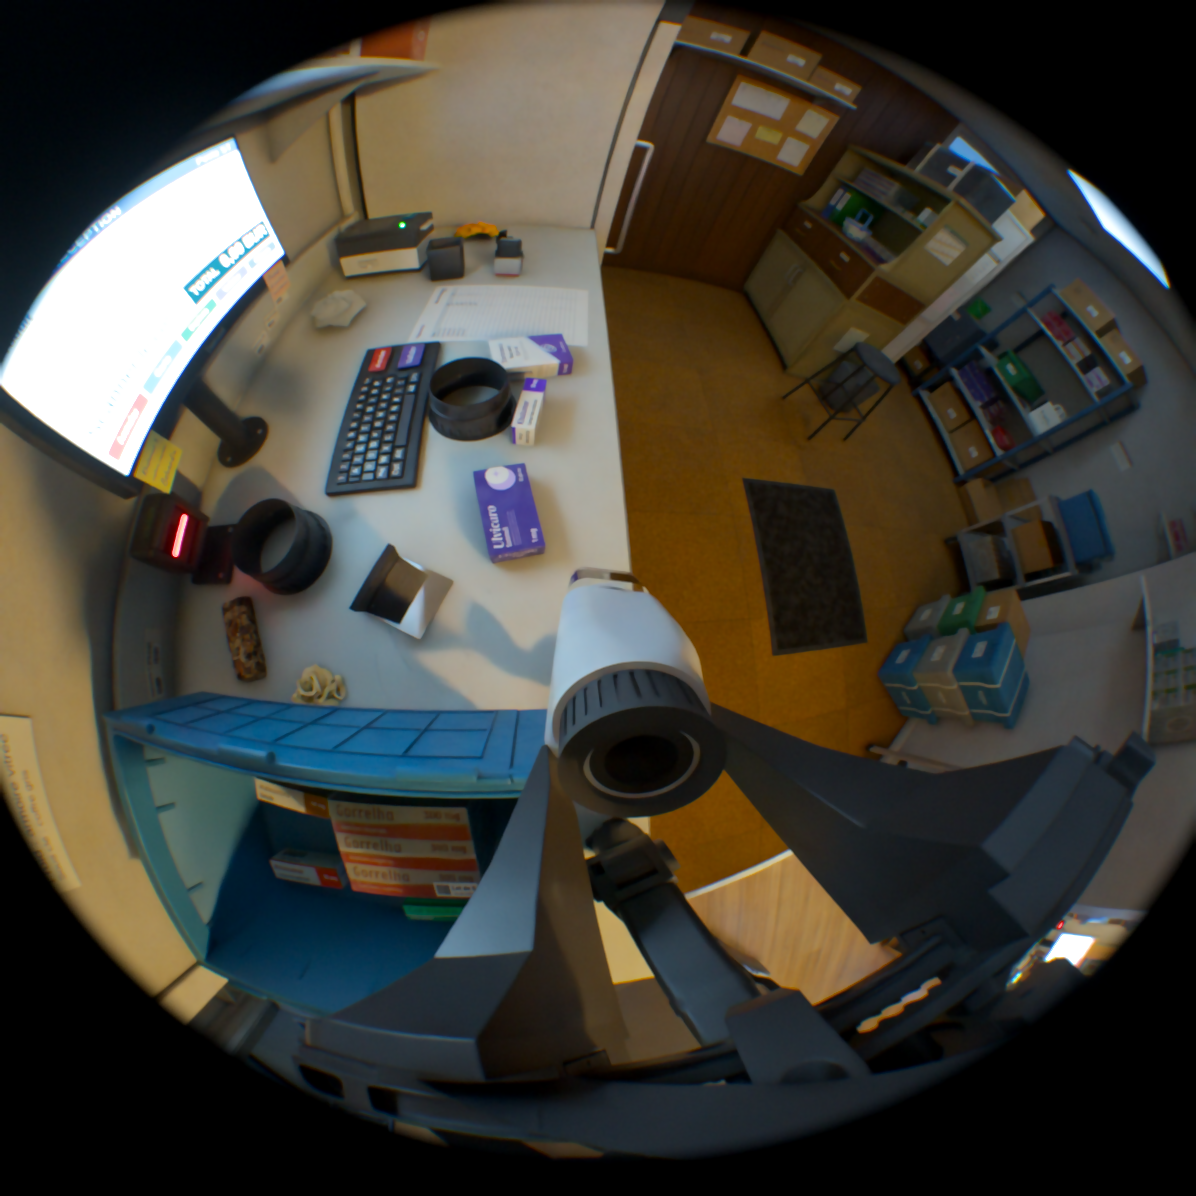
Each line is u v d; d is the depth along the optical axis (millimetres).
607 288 1898
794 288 1634
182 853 119
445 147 349
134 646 214
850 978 1009
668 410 1672
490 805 334
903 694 1431
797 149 833
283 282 250
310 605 353
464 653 379
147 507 204
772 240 1642
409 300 494
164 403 156
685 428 1661
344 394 425
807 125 612
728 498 1600
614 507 456
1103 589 778
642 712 53
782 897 1162
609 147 419
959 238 653
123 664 190
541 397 431
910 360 2341
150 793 118
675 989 123
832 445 1869
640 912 196
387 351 435
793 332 1768
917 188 710
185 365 164
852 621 1572
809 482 1740
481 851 242
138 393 120
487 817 302
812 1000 935
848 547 1682
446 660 373
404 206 506
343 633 355
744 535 1566
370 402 412
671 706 54
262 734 180
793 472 1733
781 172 1059
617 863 246
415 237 433
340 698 329
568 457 462
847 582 1622
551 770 77
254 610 333
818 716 1421
